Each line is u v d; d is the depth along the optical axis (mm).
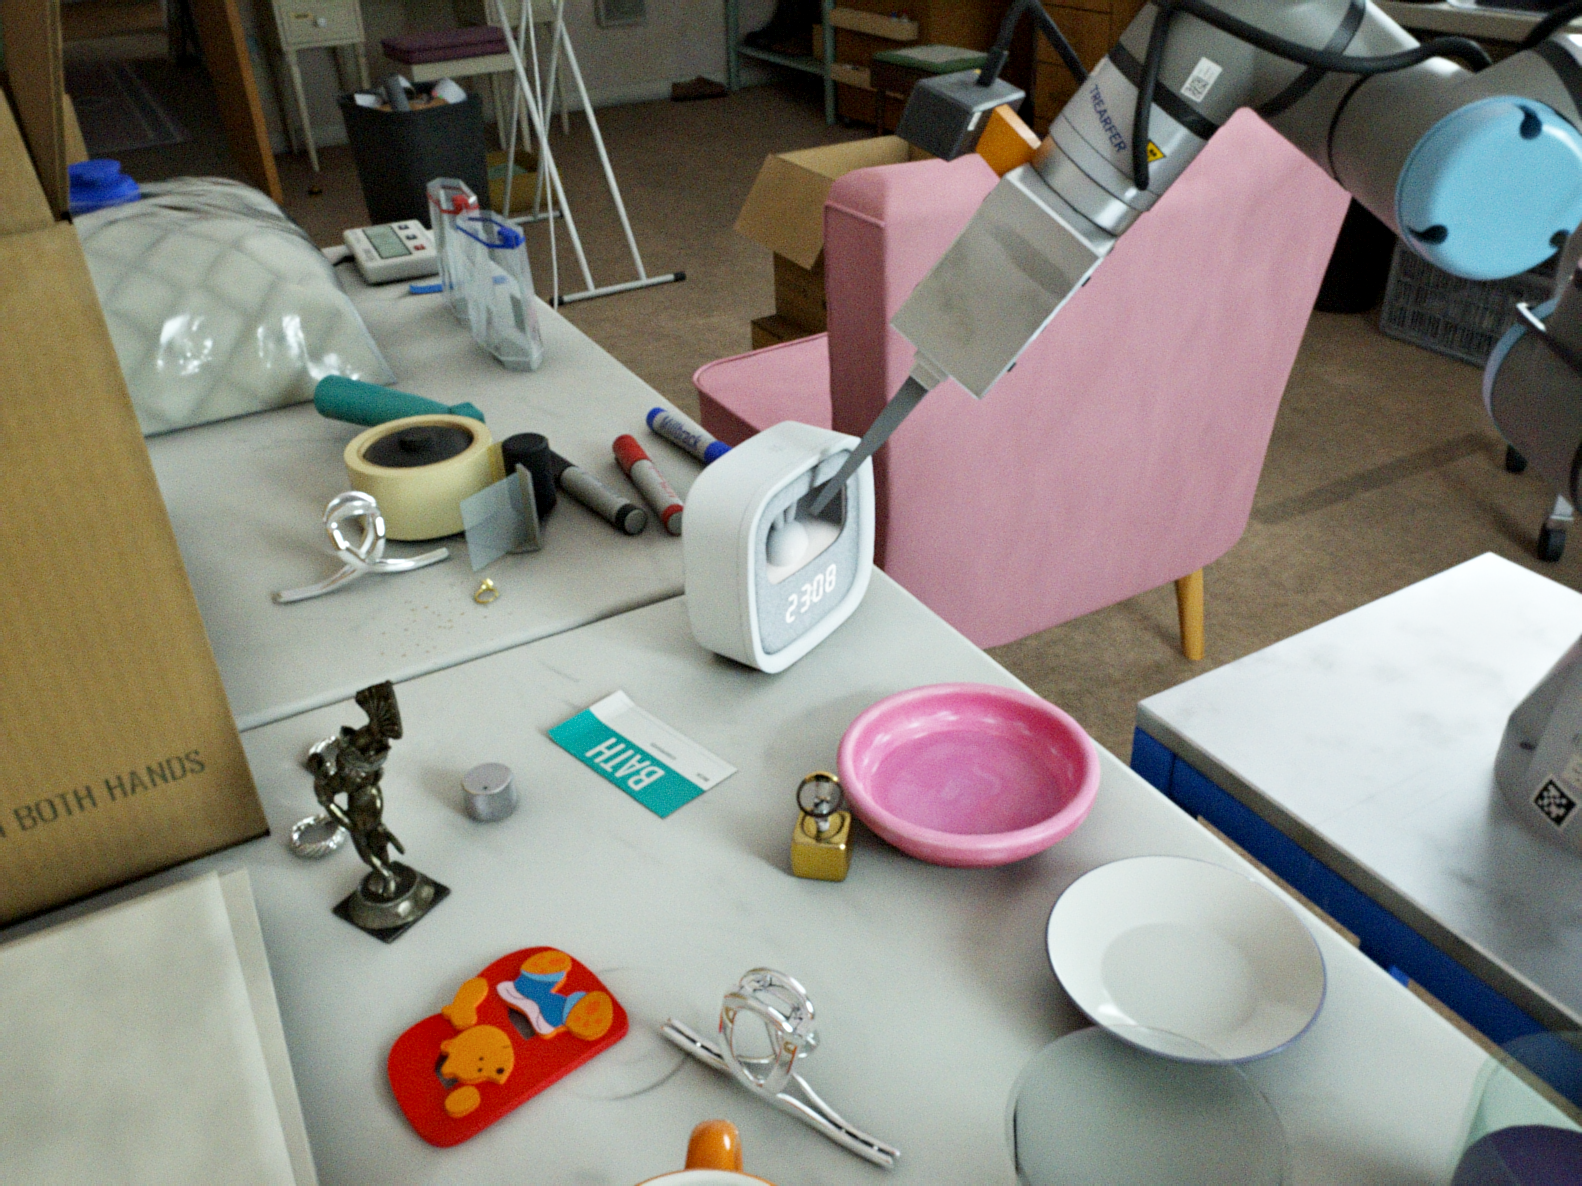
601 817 638
